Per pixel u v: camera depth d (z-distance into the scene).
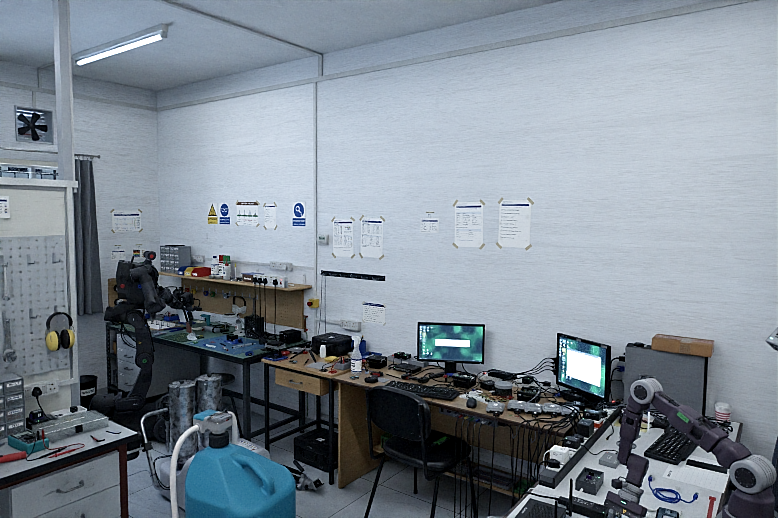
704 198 2.839
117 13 3.474
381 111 4.016
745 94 2.712
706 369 2.761
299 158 4.530
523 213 3.418
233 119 4.992
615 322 3.131
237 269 5.071
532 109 3.350
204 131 5.250
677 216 2.917
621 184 3.073
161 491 3.505
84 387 4.966
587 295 3.215
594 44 3.118
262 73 4.736
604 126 3.110
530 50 3.338
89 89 5.148
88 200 5.042
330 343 4.086
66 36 2.801
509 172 3.459
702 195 2.844
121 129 5.410
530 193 3.386
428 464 3.021
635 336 3.072
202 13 3.439
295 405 4.713
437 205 3.780
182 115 5.443
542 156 3.329
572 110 3.210
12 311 2.668
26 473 2.196
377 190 4.076
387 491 3.605
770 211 2.678
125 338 4.997
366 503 3.454
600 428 2.582
